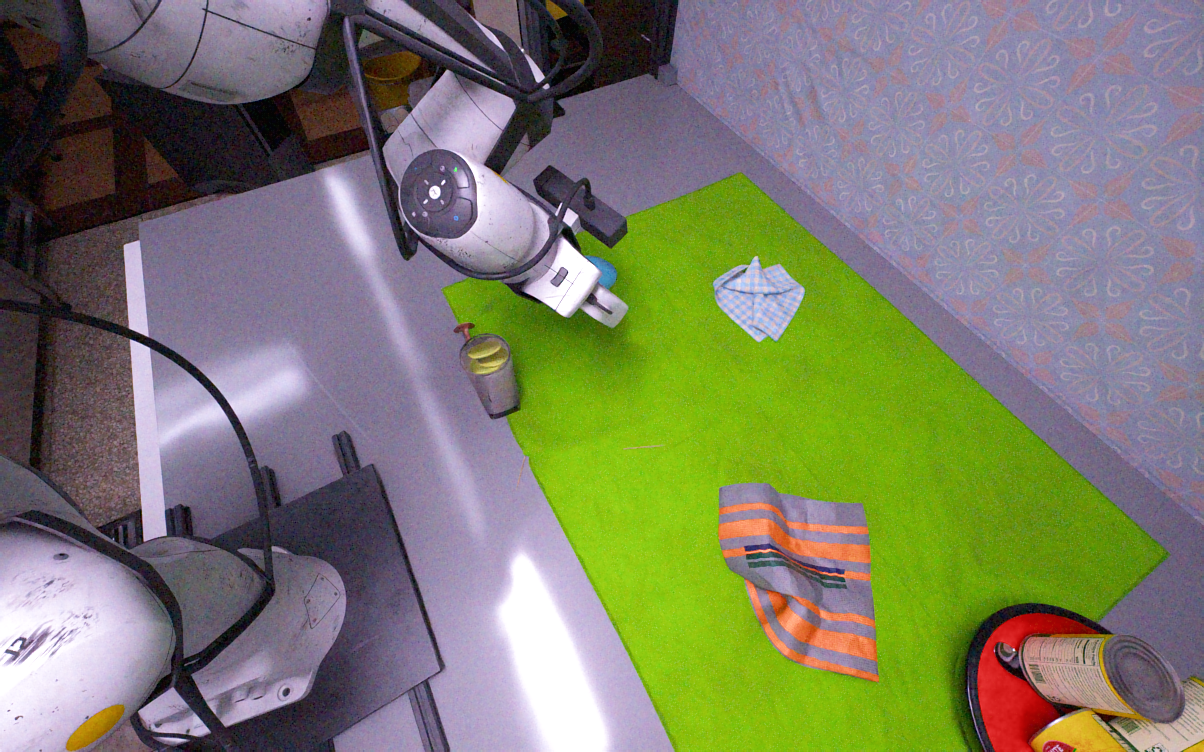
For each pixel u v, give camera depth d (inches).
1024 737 20.91
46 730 9.03
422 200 14.54
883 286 35.25
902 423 29.33
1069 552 25.46
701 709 21.60
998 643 22.44
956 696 20.67
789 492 26.94
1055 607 21.52
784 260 36.44
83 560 10.77
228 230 37.22
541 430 28.69
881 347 32.31
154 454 27.67
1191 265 22.56
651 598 23.97
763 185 41.14
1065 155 24.87
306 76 10.86
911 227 33.86
